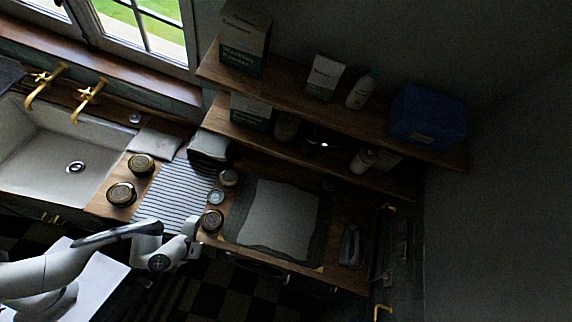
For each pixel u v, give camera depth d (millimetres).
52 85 1740
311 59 1289
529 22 997
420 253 1411
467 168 1249
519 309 913
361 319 1582
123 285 1998
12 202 1804
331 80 1149
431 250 1348
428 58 1159
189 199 1745
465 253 1156
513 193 1045
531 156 1033
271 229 1766
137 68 1752
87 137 2063
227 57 1174
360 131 1215
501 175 1117
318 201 1917
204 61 1194
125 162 1768
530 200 982
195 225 1333
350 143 1626
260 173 1915
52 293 1305
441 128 1140
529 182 1006
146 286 2217
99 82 1780
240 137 1485
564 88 1023
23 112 1937
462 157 1271
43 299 1282
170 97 1722
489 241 1072
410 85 1212
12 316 1547
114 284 1660
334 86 1168
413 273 1418
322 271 1725
